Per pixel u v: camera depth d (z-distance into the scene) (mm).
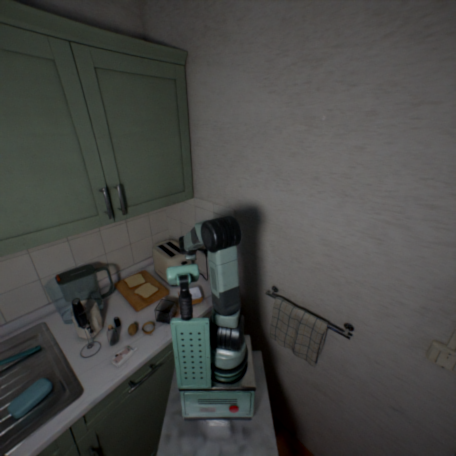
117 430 1094
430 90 634
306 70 797
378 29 663
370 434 1105
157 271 1526
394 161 719
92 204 987
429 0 602
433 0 598
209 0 953
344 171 813
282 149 935
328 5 717
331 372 1134
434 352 795
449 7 587
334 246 920
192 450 861
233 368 831
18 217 831
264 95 916
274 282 1189
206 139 1186
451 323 765
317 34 751
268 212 1075
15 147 780
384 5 647
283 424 1523
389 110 692
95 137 922
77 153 900
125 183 1064
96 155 940
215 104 1082
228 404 838
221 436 892
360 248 860
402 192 730
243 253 1271
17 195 814
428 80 631
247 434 897
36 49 756
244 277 1328
